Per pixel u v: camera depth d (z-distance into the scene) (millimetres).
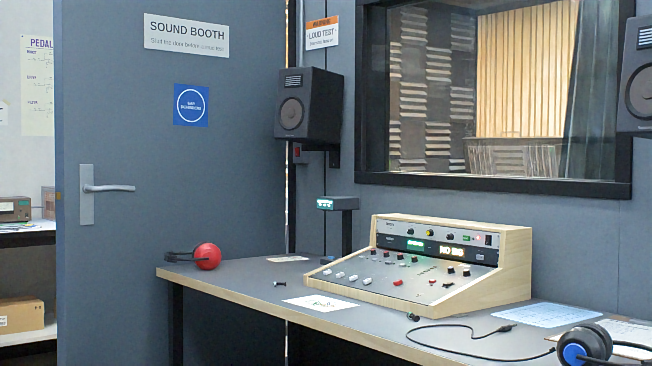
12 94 3896
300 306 1859
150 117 2481
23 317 3544
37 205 4001
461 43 5927
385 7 2610
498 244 1906
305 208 2849
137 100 2444
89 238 2340
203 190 2646
